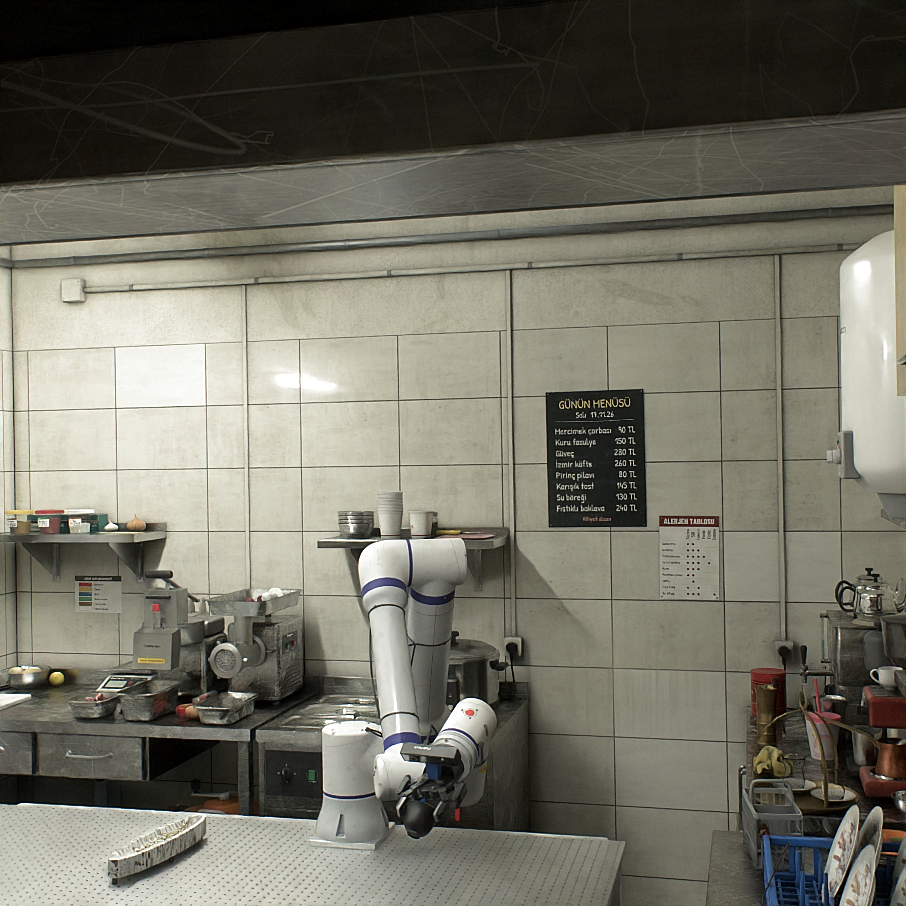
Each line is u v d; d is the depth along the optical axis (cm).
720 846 277.8
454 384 440.7
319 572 453.9
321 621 453.7
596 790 427.8
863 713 301.8
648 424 423.1
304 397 455.4
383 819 317.1
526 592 434.1
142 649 416.3
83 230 23.8
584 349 428.7
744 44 17.0
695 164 19.2
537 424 433.1
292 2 23.5
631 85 17.4
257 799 460.2
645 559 423.4
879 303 234.6
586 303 428.6
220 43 19.0
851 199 406.2
